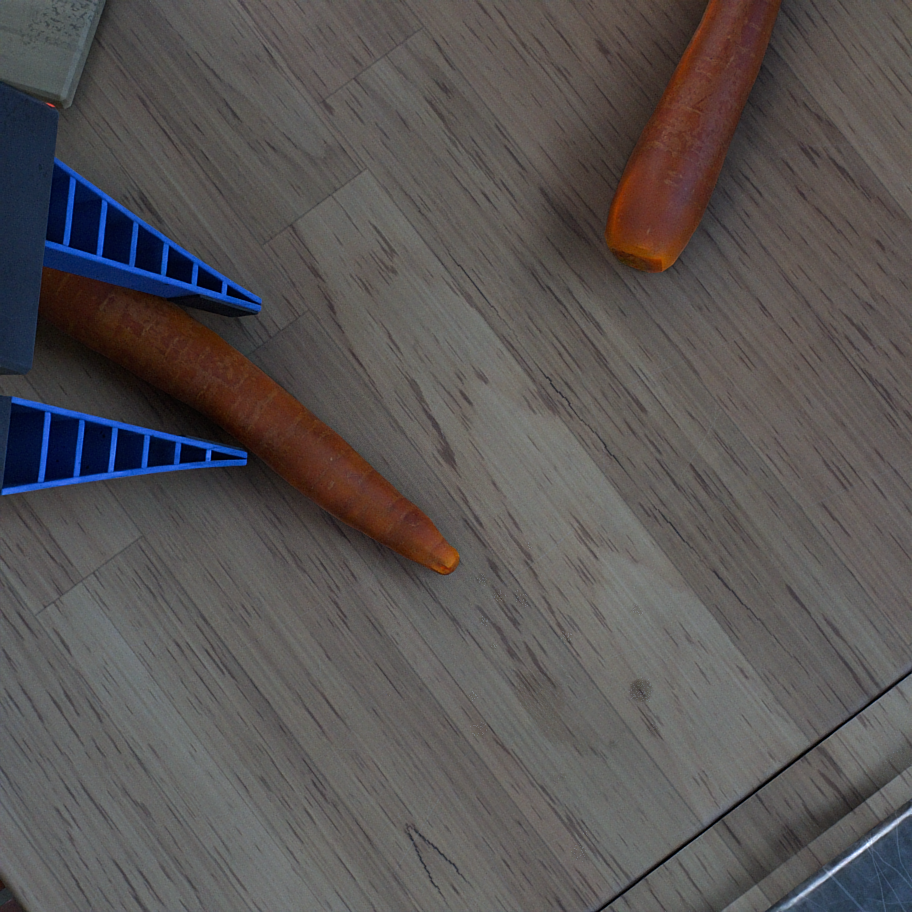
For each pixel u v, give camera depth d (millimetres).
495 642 767
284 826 762
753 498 771
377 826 762
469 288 780
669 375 776
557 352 777
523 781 762
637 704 765
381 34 790
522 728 764
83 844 762
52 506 774
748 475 772
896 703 763
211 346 758
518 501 772
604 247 781
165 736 766
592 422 775
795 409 774
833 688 764
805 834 759
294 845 761
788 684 765
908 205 781
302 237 783
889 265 779
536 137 785
